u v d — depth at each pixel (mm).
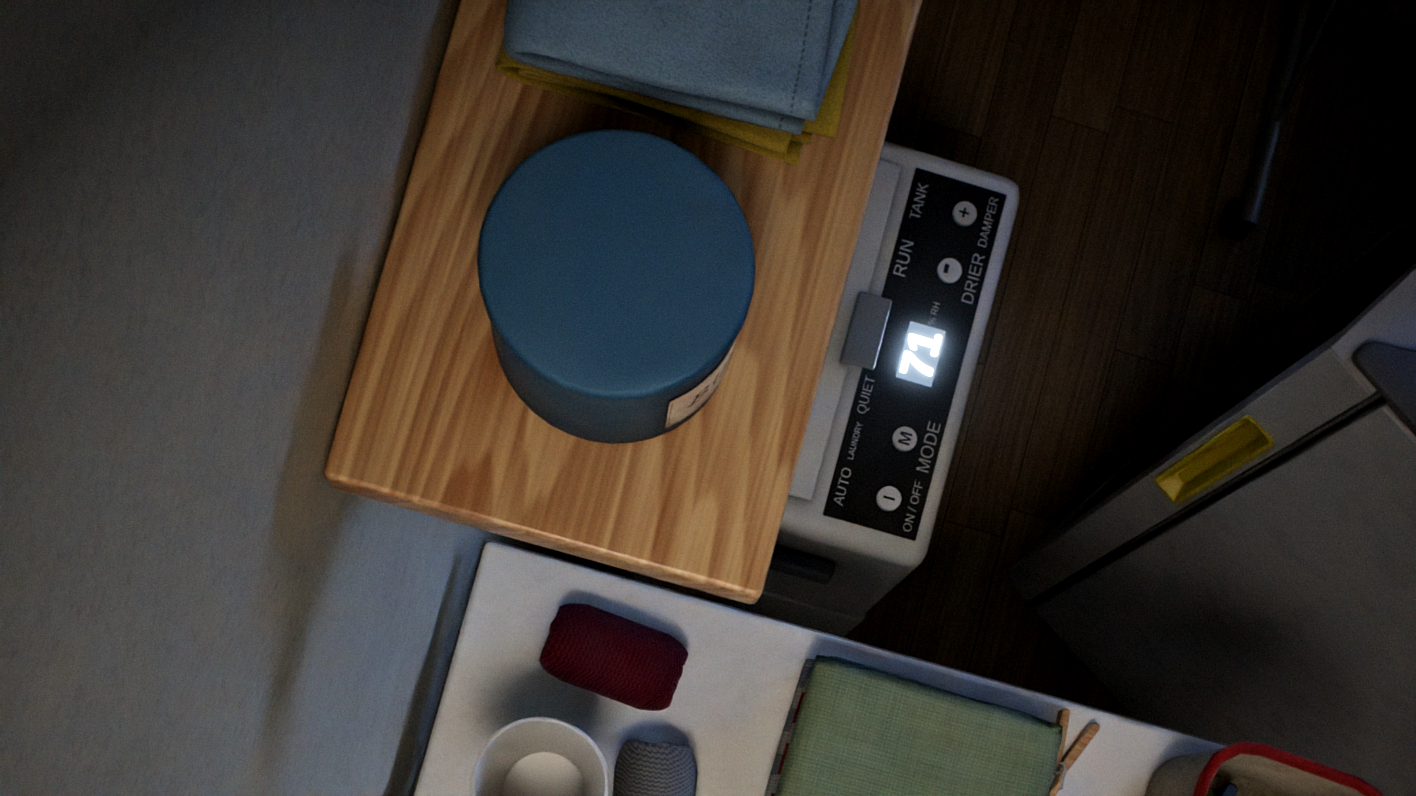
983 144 1941
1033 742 1081
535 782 1090
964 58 1944
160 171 383
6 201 309
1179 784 1068
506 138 638
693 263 572
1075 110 1954
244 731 625
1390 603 1252
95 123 339
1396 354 1065
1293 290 1971
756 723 1112
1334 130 1984
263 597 596
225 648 562
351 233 579
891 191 1379
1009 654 1919
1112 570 1636
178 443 451
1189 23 1972
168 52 368
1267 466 1293
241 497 530
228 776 619
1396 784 1482
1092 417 1941
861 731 1072
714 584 640
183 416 449
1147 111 1962
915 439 1376
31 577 372
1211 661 1608
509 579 1100
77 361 364
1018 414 1932
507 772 1085
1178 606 1573
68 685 416
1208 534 1409
